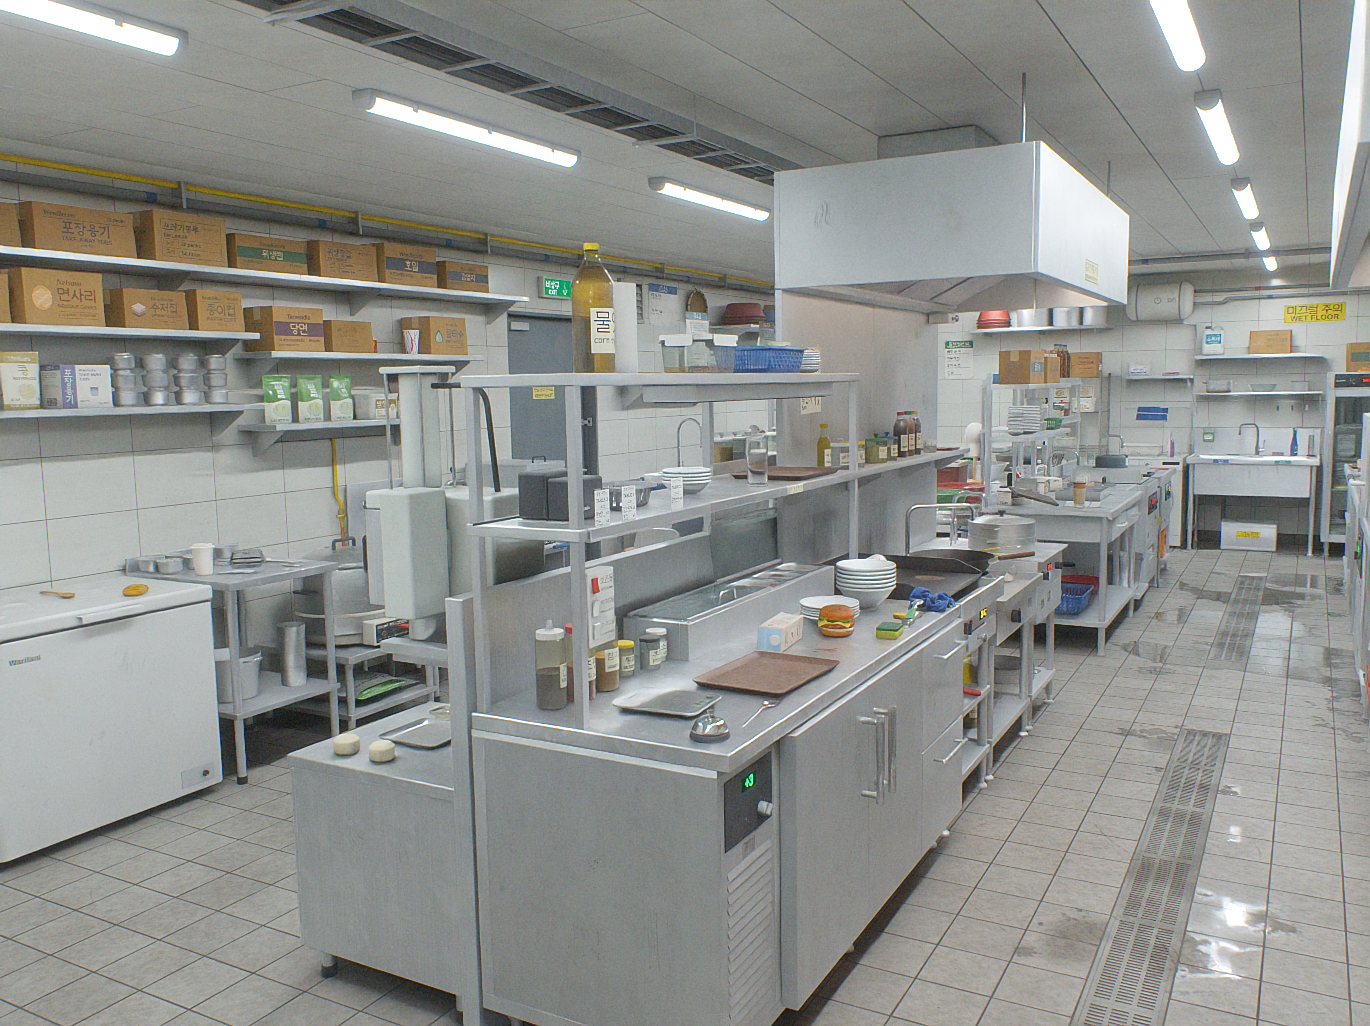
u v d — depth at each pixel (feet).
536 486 8.495
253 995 9.821
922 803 11.340
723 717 8.389
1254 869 11.977
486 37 9.508
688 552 11.658
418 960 9.392
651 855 7.942
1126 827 13.151
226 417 16.787
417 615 9.077
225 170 16.343
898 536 17.292
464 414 22.044
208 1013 9.550
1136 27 10.408
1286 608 25.299
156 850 12.978
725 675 9.553
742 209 19.891
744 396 10.687
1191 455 34.715
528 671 9.324
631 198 19.406
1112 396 36.911
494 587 9.051
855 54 11.112
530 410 24.435
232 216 17.161
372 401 18.914
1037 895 11.459
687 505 9.466
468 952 8.919
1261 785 14.418
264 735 17.261
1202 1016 9.243
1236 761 15.332
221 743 16.903
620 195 19.081
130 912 11.438
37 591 14.328
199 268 15.682
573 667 8.119
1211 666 20.378
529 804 8.443
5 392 13.772
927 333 18.167
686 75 11.756
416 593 9.057
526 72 10.021
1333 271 12.250
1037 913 11.072
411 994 9.791
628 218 21.717
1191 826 13.156
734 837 7.864
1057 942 10.496
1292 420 34.435
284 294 18.086
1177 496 34.439
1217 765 15.199
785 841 8.550
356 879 9.657
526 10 9.641
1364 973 9.860
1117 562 25.041
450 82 11.887
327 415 18.977
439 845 9.129
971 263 12.037
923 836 11.415
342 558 17.298
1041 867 12.113
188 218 15.575
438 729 10.501
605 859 8.146
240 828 13.592
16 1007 9.697
